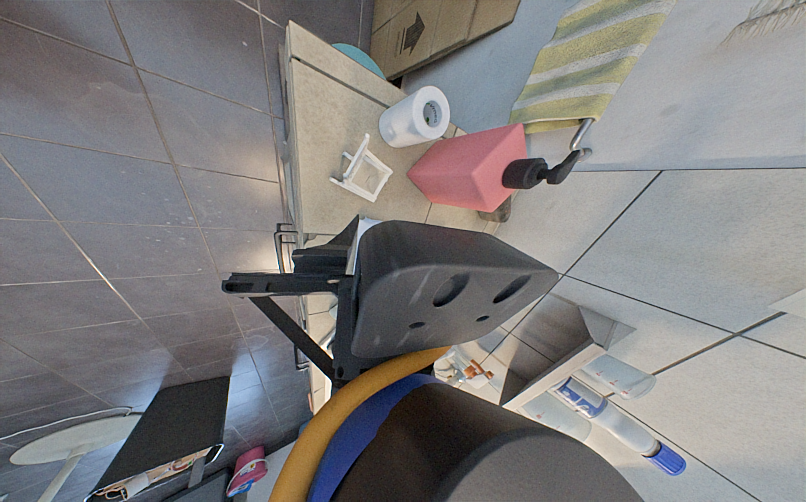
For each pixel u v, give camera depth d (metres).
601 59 0.256
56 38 0.416
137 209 0.623
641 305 0.287
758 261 0.212
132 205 0.613
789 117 0.195
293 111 0.166
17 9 0.383
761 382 0.218
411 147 0.233
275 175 0.760
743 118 0.214
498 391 0.517
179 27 0.480
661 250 0.267
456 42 0.469
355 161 0.136
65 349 0.741
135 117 0.522
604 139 0.306
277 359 1.424
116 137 0.525
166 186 0.626
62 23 0.410
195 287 0.849
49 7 0.396
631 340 0.300
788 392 0.207
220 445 0.977
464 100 0.515
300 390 1.877
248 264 0.909
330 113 0.174
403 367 0.063
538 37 0.364
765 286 0.211
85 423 0.947
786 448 0.211
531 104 0.323
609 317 0.318
